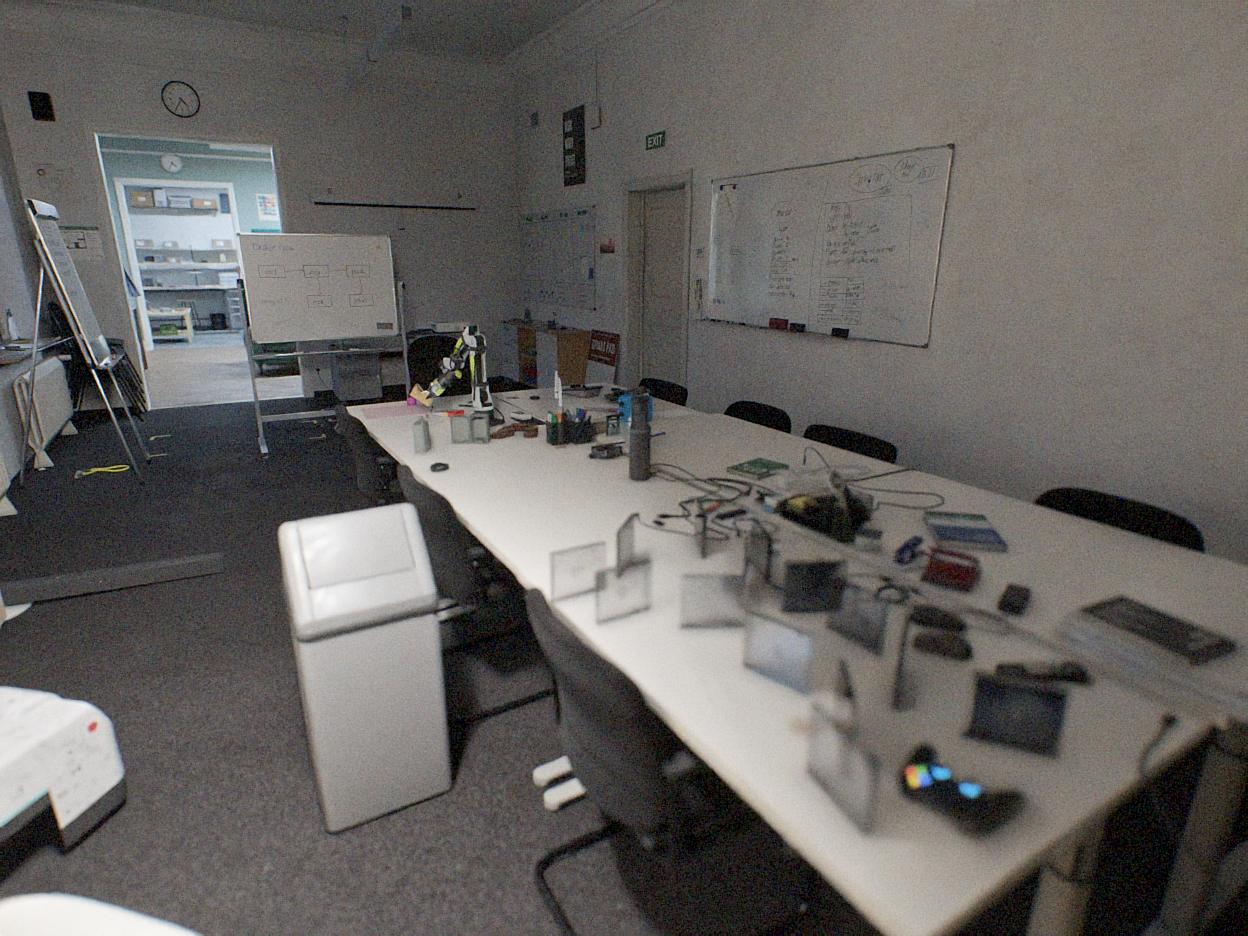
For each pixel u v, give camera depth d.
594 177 6.685
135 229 13.942
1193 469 2.789
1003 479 3.496
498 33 6.818
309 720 1.853
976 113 3.354
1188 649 1.298
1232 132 2.538
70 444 5.819
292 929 1.635
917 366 3.841
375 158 7.517
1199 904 1.533
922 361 3.809
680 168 5.473
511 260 8.531
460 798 2.032
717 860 1.825
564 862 1.818
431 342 4.512
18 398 5.012
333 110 7.213
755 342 4.988
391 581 1.832
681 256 5.898
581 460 2.791
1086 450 3.133
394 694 1.878
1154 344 2.845
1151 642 1.321
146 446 5.764
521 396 4.114
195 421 6.636
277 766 2.157
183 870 1.791
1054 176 3.088
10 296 5.855
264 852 1.846
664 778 1.288
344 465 5.256
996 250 3.363
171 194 14.083
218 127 6.779
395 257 7.870
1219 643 1.319
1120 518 2.089
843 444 2.972
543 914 1.674
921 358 3.812
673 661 1.396
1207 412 2.722
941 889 0.894
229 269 14.896
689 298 5.613
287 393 7.997
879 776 1.088
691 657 1.410
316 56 7.002
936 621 1.513
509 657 2.747
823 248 4.285
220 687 2.551
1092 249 2.996
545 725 2.349
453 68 7.634
